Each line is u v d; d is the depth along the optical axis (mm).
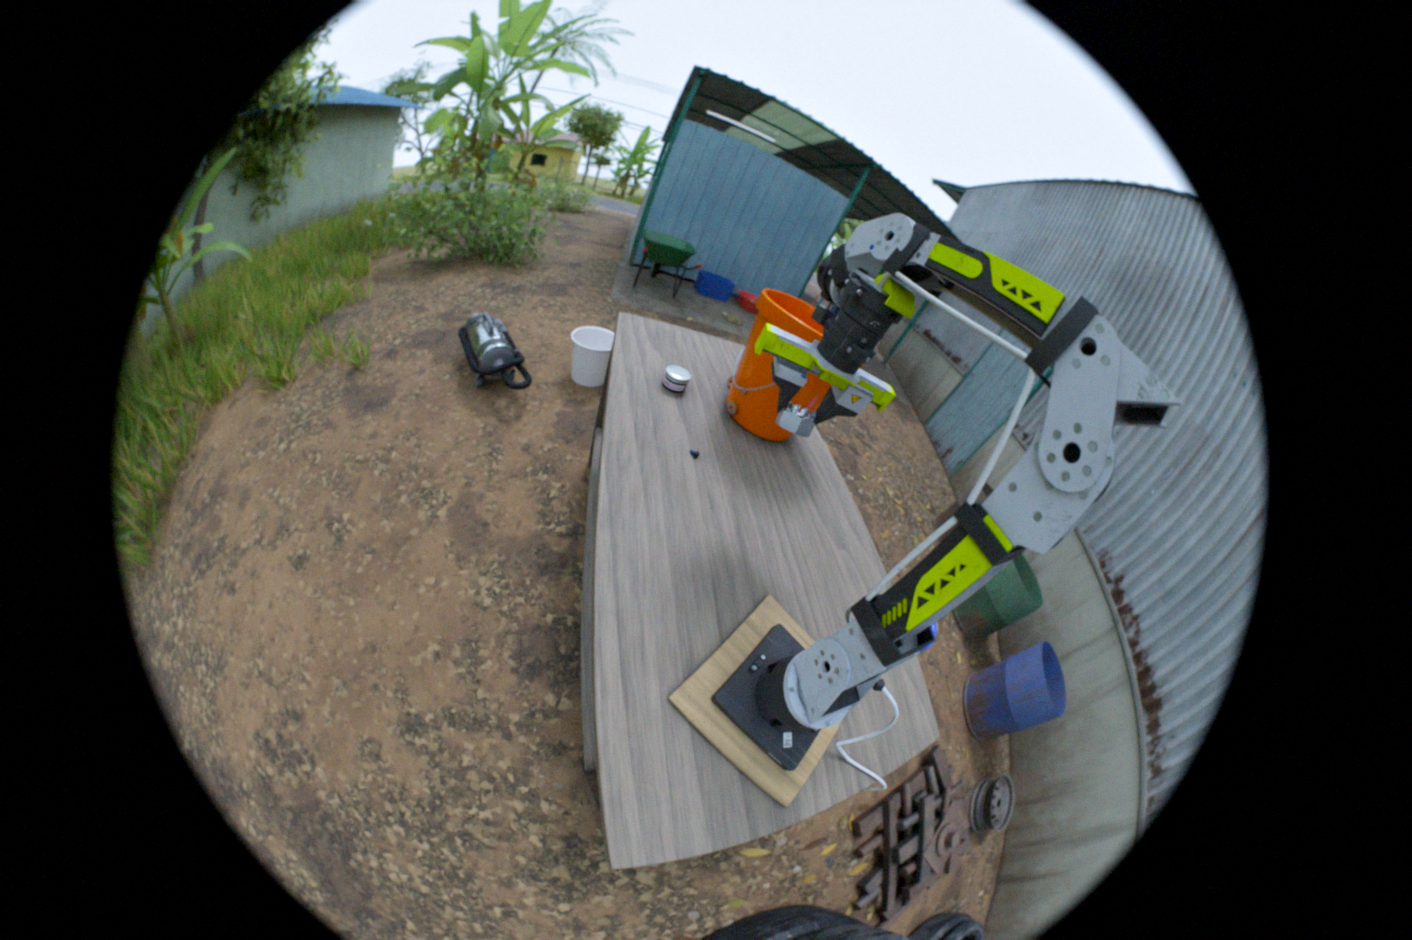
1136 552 706
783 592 470
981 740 977
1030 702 780
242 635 309
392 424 1116
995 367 2649
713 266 3895
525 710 719
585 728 581
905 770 855
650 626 371
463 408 1337
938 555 182
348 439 966
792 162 4241
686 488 542
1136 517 766
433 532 938
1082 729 559
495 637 822
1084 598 1006
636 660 337
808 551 544
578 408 1616
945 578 172
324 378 1062
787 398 386
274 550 551
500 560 987
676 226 3420
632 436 579
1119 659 559
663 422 636
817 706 253
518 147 3196
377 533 830
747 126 3169
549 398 1589
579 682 835
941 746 954
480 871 323
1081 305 81
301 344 1092
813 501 641
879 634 212
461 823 410
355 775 335
